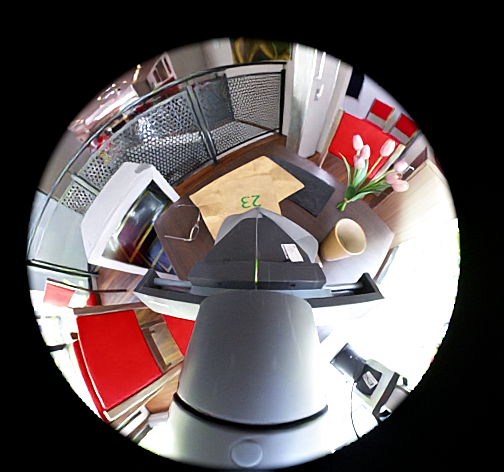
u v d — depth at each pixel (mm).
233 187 409
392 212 566
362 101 867
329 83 470
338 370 238
